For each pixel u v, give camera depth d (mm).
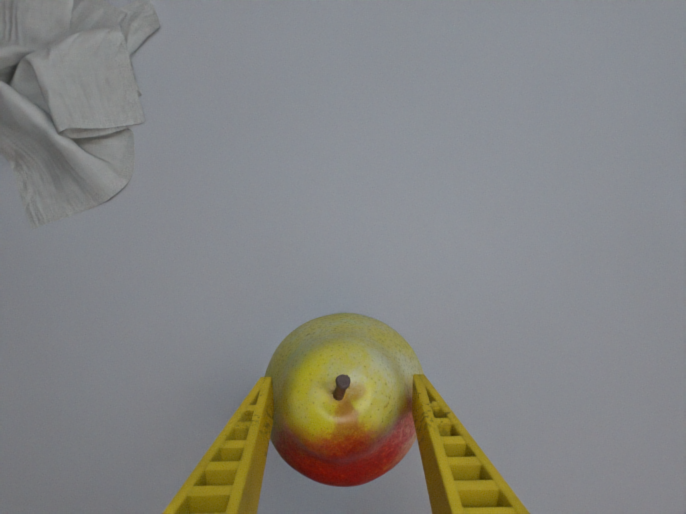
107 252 542
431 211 532
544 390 516
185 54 552
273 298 532
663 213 523
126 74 535
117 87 534
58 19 552
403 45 544
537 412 515
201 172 543
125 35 542
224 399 527
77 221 545
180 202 542
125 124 539
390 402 167
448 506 128
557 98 535
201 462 142
